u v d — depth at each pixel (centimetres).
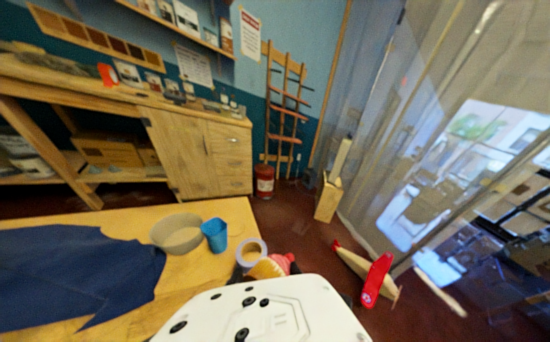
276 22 142.7
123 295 29.1
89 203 108.7
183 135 113.2
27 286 26.0
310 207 224.1
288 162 251.3
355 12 178.2
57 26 87.1
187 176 131.8
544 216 452.9
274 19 140.6
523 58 279.7
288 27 150.1
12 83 67.7
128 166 122.4
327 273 144.7
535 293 275.5
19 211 96.1
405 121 424.9
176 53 119.0
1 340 21.8
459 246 317.2
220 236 38.2
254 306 6.4
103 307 27.3
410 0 210.8
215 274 38.5
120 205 122.7
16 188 105.3
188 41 119.0
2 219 90.2
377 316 129.3
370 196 356.2
